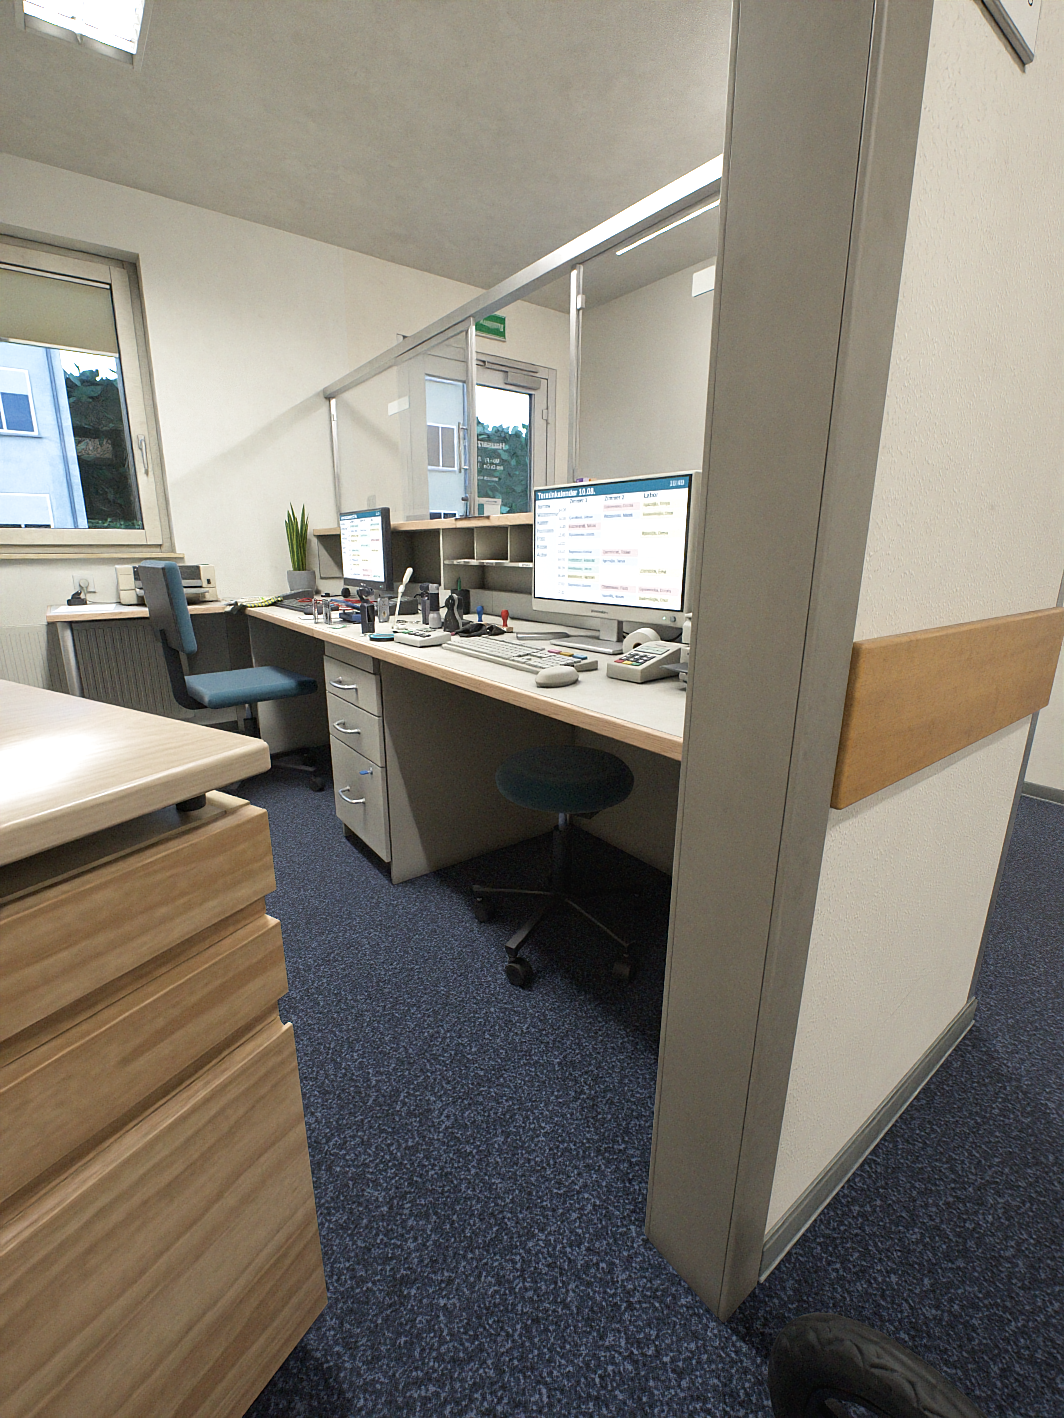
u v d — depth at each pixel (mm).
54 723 613
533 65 1984
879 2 439
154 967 519
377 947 1561
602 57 1948
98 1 1663
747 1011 683
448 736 1863
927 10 467
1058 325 803
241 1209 609
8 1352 432
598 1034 1282
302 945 1566
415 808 1845
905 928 925
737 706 635
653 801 1925
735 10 524
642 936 1611
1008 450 782
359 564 2790
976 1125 1070
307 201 2784
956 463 692
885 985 925
